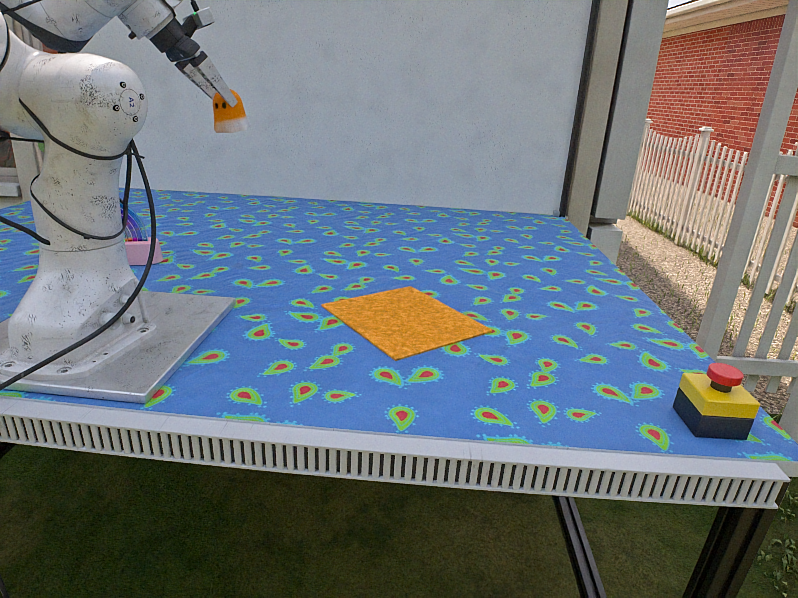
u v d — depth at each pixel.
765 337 2.138
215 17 1.623
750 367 2.163
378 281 1.078
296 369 0.729
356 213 1.647
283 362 0.745
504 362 0.781
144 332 0.755
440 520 1.613
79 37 0.762
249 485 1.708
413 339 0.828
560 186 1.754
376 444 0.589
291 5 1.597
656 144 5.600
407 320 0.895
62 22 0.730
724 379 0.610
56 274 0.678
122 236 0.736
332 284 1.048
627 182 1.913
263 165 1.795
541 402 0.683
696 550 1.535
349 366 0.745
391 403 0.663
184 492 1.658
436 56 1.629
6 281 0.971
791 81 1.713
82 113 0.584
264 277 1.065
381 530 1.563
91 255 0.689
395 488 1.735
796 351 2.923
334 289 1.023
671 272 4.213
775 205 3.660
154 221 0.720
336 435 0.600
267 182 1.818
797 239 1.974
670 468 0.573
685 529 1.614
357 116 1.712
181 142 1.784
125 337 0.737
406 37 1.609
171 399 0.643
